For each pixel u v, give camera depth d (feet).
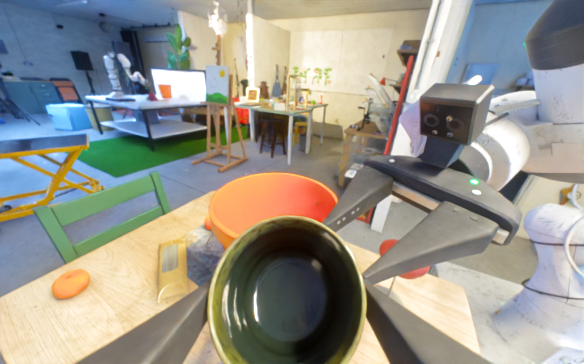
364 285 0.349
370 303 0.346
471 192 0.551
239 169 9.908
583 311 1.477
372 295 0.344
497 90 11.350
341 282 0.451
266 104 11.820
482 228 0.478
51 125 14.930
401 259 0.460
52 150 5.281
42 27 18.060
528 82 10.474
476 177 0.617
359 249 2.244
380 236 6.105
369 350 1.390
